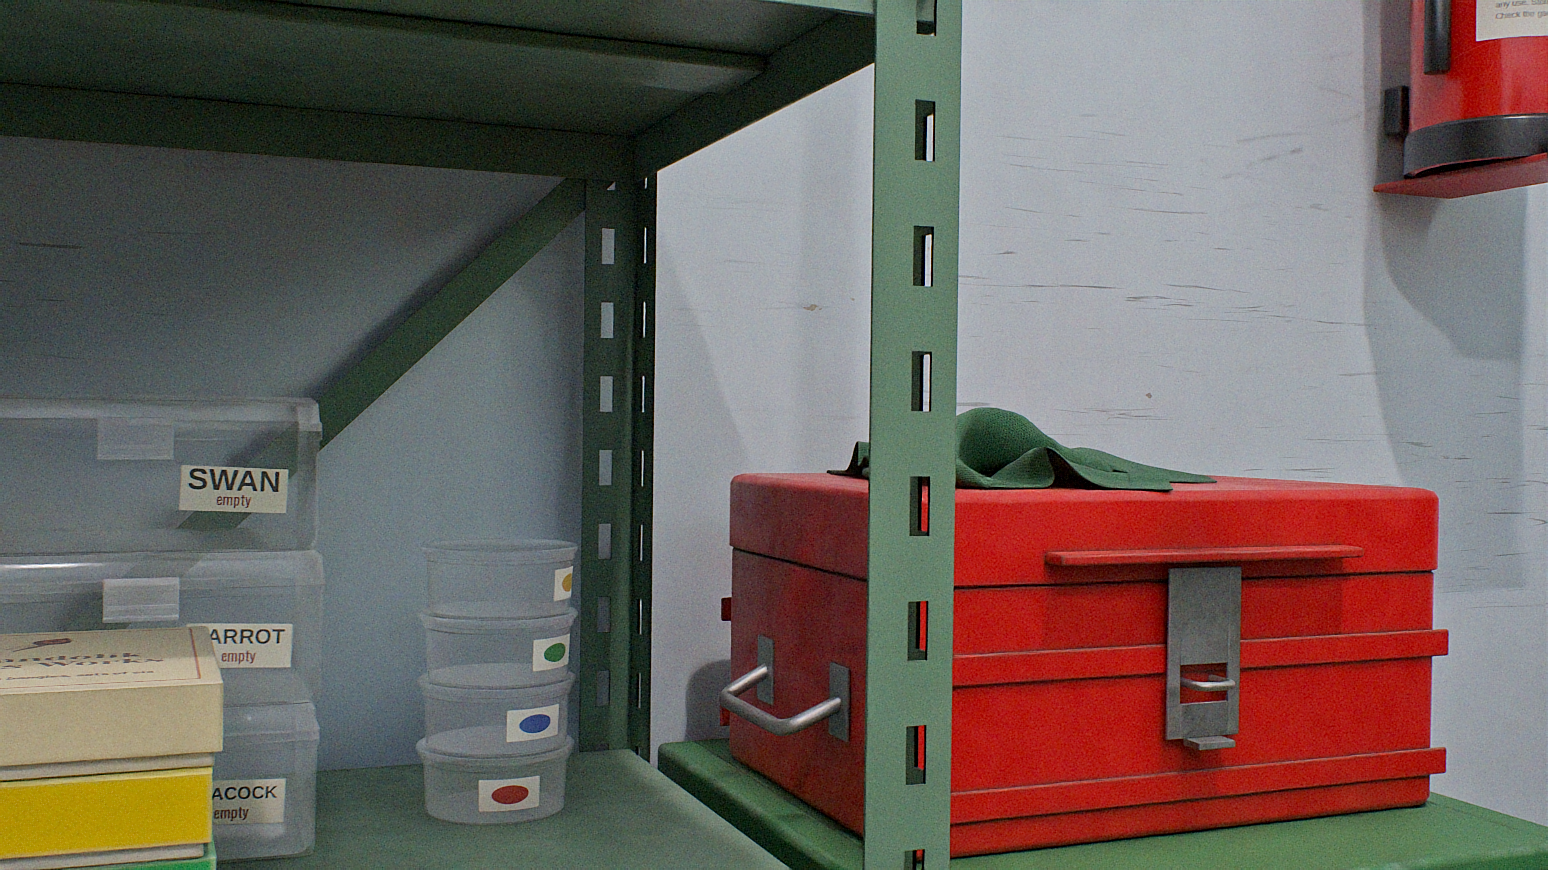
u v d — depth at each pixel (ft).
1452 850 2.583
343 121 3.043
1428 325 4.274
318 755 3.139
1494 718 4.395
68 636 2.089
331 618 3.145
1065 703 2.560
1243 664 2.689
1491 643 4.386
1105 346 3.862
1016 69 3.749
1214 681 2.655
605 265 3.269
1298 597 2.746
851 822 2.625
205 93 2.891
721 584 3.473
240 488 2.401
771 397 3.513
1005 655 2.502
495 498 3.272
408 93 2.869
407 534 3.201
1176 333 3.945
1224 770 2.677
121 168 2.978
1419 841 2.637
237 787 2.406
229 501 2.395
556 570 2.714
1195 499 2.650
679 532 3.433
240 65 2.655
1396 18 4.212
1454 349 4.313
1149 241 3.908
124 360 2.986
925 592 1.936
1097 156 3.843
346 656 3.157
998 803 2.501
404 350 3.122
